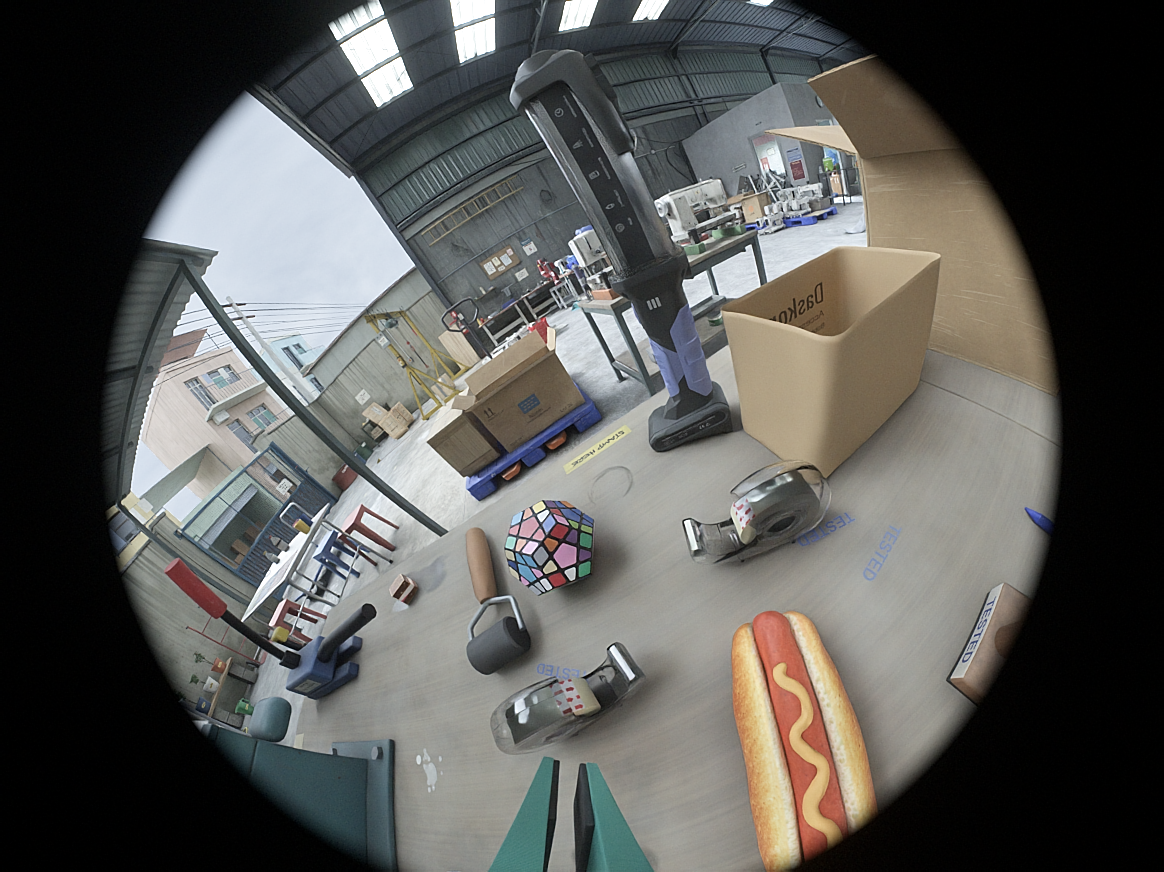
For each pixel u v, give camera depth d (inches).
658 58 144.37
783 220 136.42
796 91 89.17
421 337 231.31
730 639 5.15
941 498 3.84
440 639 9.02
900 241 5.24
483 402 62.82
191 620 46.32
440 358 248.53
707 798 2.64
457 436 64.67
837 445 5.75
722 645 5.14
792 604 4.92
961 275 3.73
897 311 3.85
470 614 9.46
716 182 45.39
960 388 4.72
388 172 154.81
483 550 10.84
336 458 222.92
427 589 11.73
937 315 5.34
